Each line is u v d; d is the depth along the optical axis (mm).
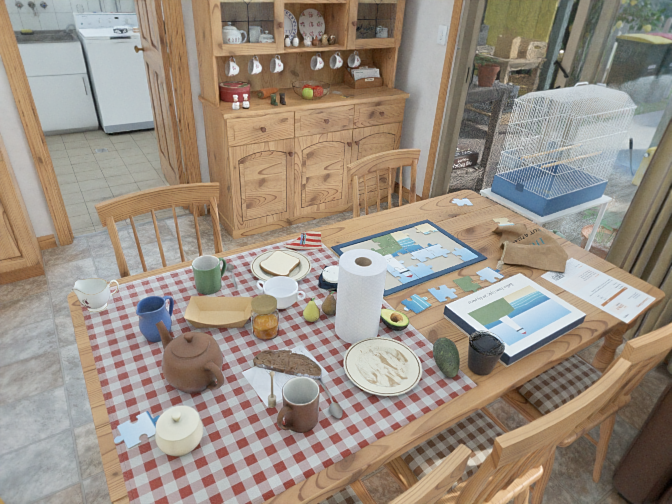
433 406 1098
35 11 4246
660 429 1476
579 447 1894
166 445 913
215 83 2679
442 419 1069
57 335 2280
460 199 2078
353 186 1997
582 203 2186
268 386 1123
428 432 1042
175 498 883
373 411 1077
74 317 1296
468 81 3083
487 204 2049
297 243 1635
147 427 1005
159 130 3622
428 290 1482
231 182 2873
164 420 939
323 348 1242
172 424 930
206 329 1281
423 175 3552
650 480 1553
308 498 898
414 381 1135
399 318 1293
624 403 1523
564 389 1515
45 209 2809
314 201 3294
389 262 1600
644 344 1099
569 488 1741
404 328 1289
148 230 3166
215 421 1032
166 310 1216
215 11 2477
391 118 3306
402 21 3120
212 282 1388
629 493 1629
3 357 2142
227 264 1539
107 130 4640
